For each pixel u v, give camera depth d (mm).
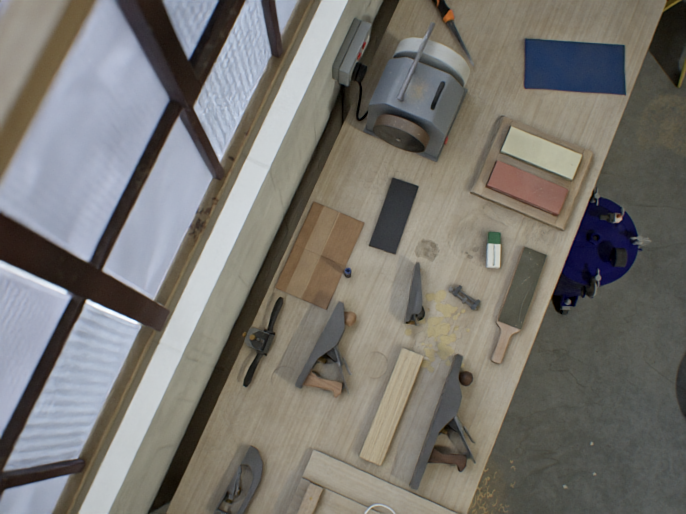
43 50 626
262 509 2126
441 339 2207
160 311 1680
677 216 3194
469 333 2211
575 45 2361
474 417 2170
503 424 3047
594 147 2308
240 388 2184
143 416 1749
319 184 2288
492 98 2335
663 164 3233
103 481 1724
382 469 2145
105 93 1114
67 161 1088
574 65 2349
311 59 1899
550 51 2357
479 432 2162
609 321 3118
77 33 665
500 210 2274
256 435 2161
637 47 2363
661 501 2996
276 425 2166
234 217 1829
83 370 1503
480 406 2175
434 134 2127
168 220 1630
